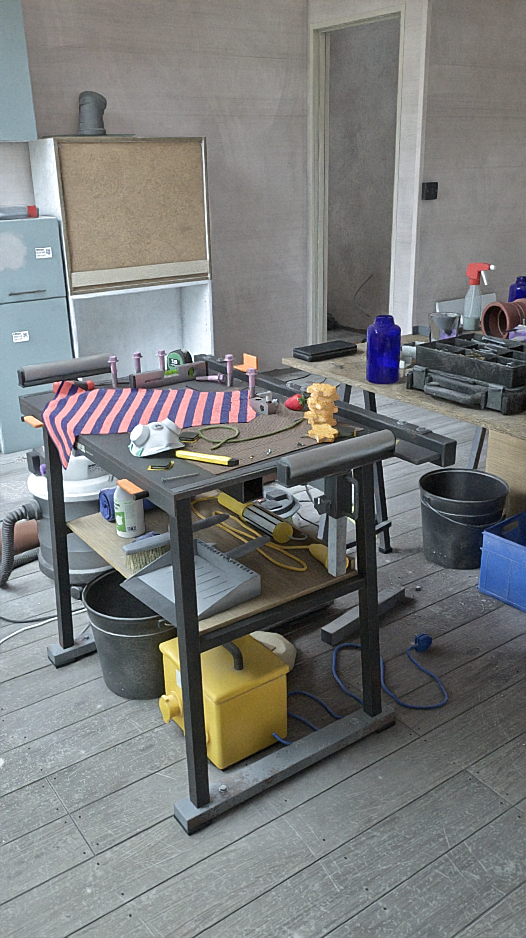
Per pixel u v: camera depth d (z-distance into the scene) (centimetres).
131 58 403.3
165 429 159.3
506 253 469.5
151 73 411.4
